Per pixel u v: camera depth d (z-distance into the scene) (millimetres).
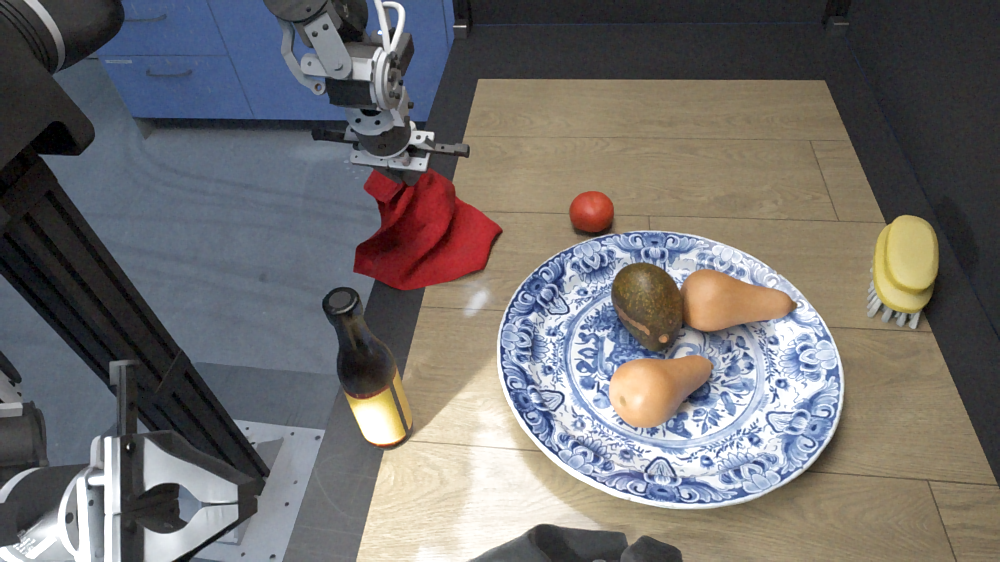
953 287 743
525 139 990
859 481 594
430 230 811
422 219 811
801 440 588
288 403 1089
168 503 389
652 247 769
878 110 985
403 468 631
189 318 1865
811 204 851
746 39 1156
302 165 2336
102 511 369
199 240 2093
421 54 2097
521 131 1005
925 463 602
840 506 580
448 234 853
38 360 1794
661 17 1207
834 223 824
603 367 679
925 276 676
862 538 560
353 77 544
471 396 682
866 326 712
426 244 802
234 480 360
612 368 678
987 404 640
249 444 925
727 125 982
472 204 894
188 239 2100
